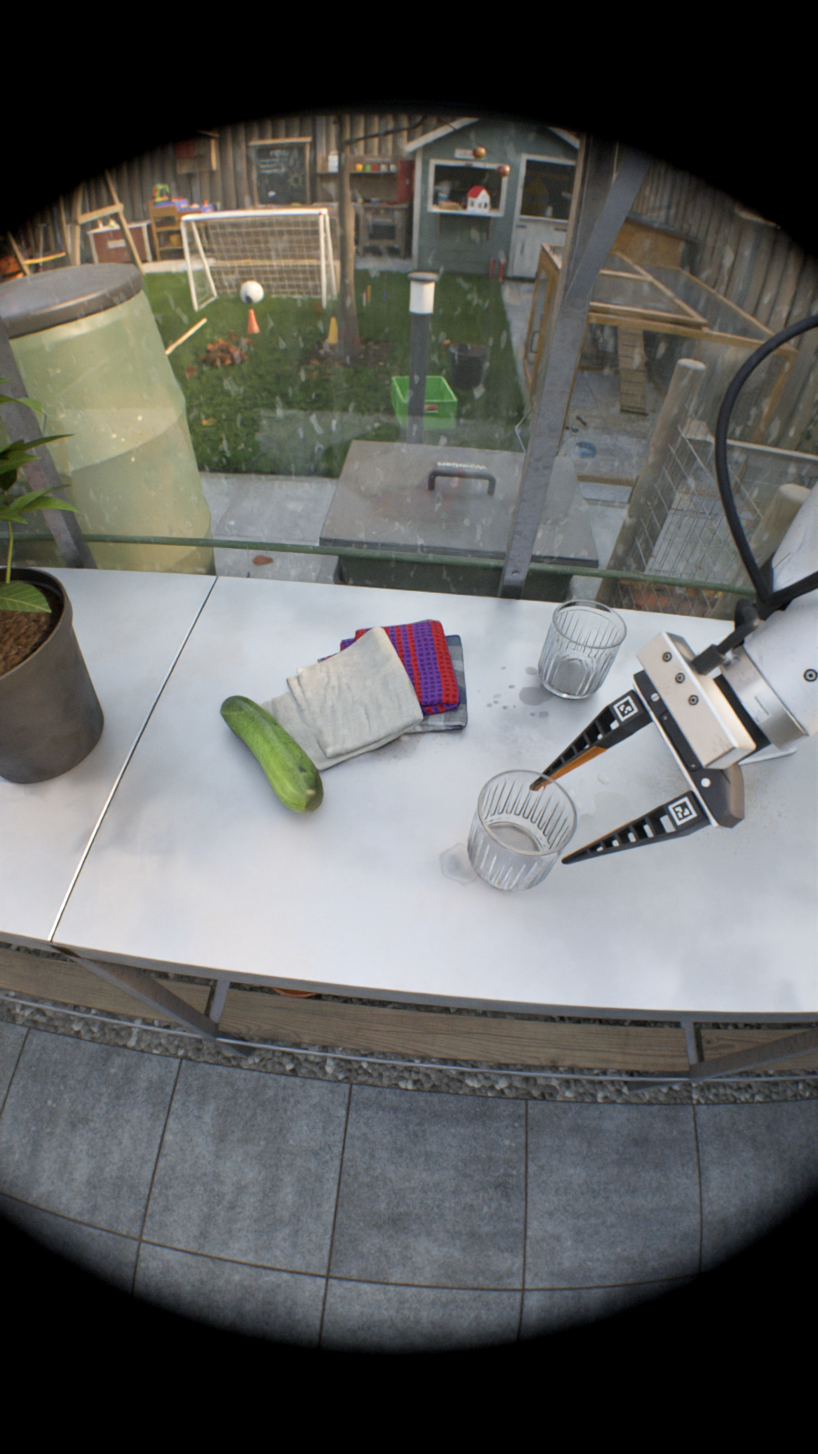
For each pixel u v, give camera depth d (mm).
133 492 938
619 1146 1014
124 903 471
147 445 910
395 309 4493
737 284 2608
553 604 743
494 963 450
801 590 311
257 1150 1001
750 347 2072
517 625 714
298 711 611
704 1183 960
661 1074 949
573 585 2139
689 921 474
